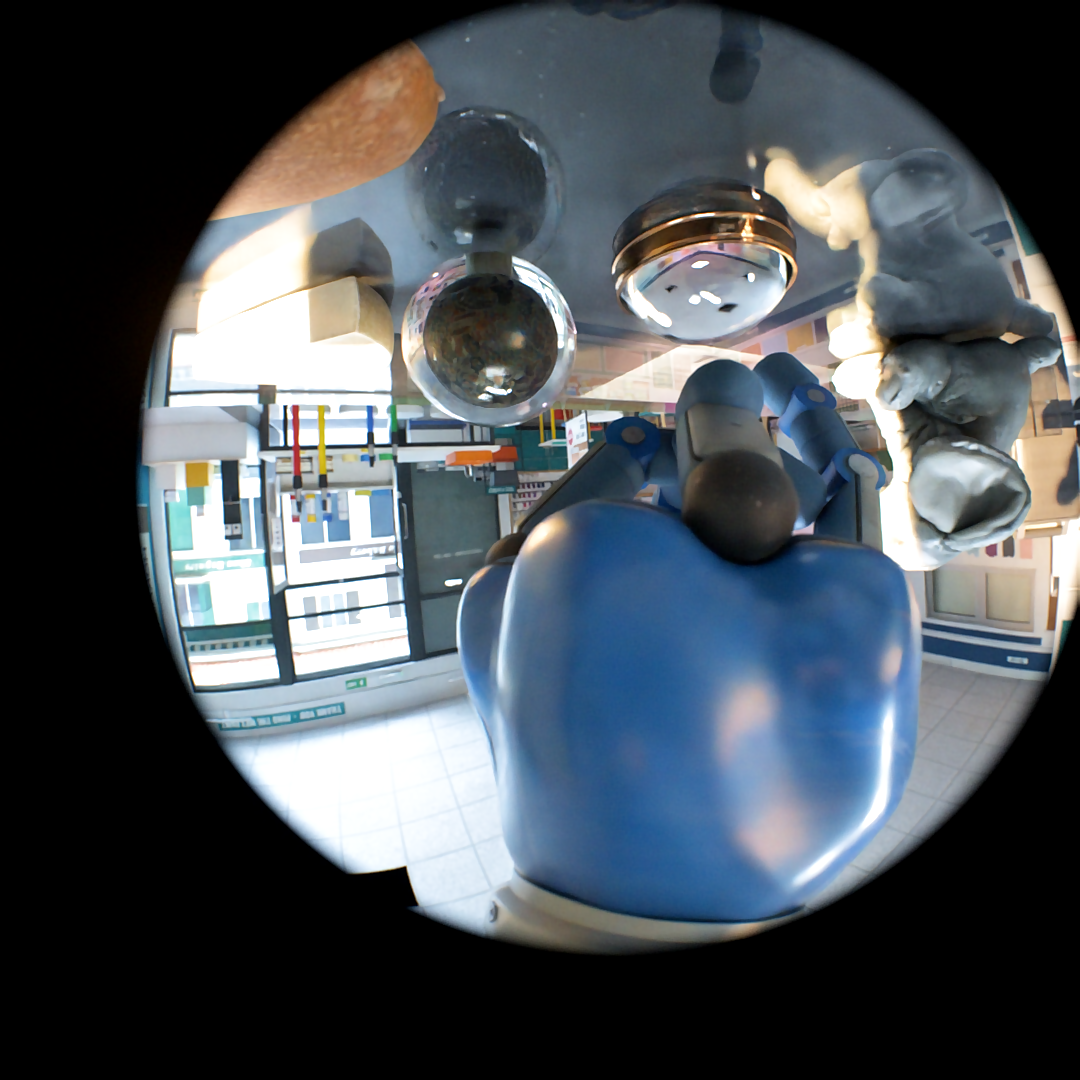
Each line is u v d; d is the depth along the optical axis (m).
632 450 0.122
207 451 4.391
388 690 5.897
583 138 0.133
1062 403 0.889
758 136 0.135
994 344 0.326
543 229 0.186
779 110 0.123
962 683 5.110
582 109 0.121
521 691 0.057
